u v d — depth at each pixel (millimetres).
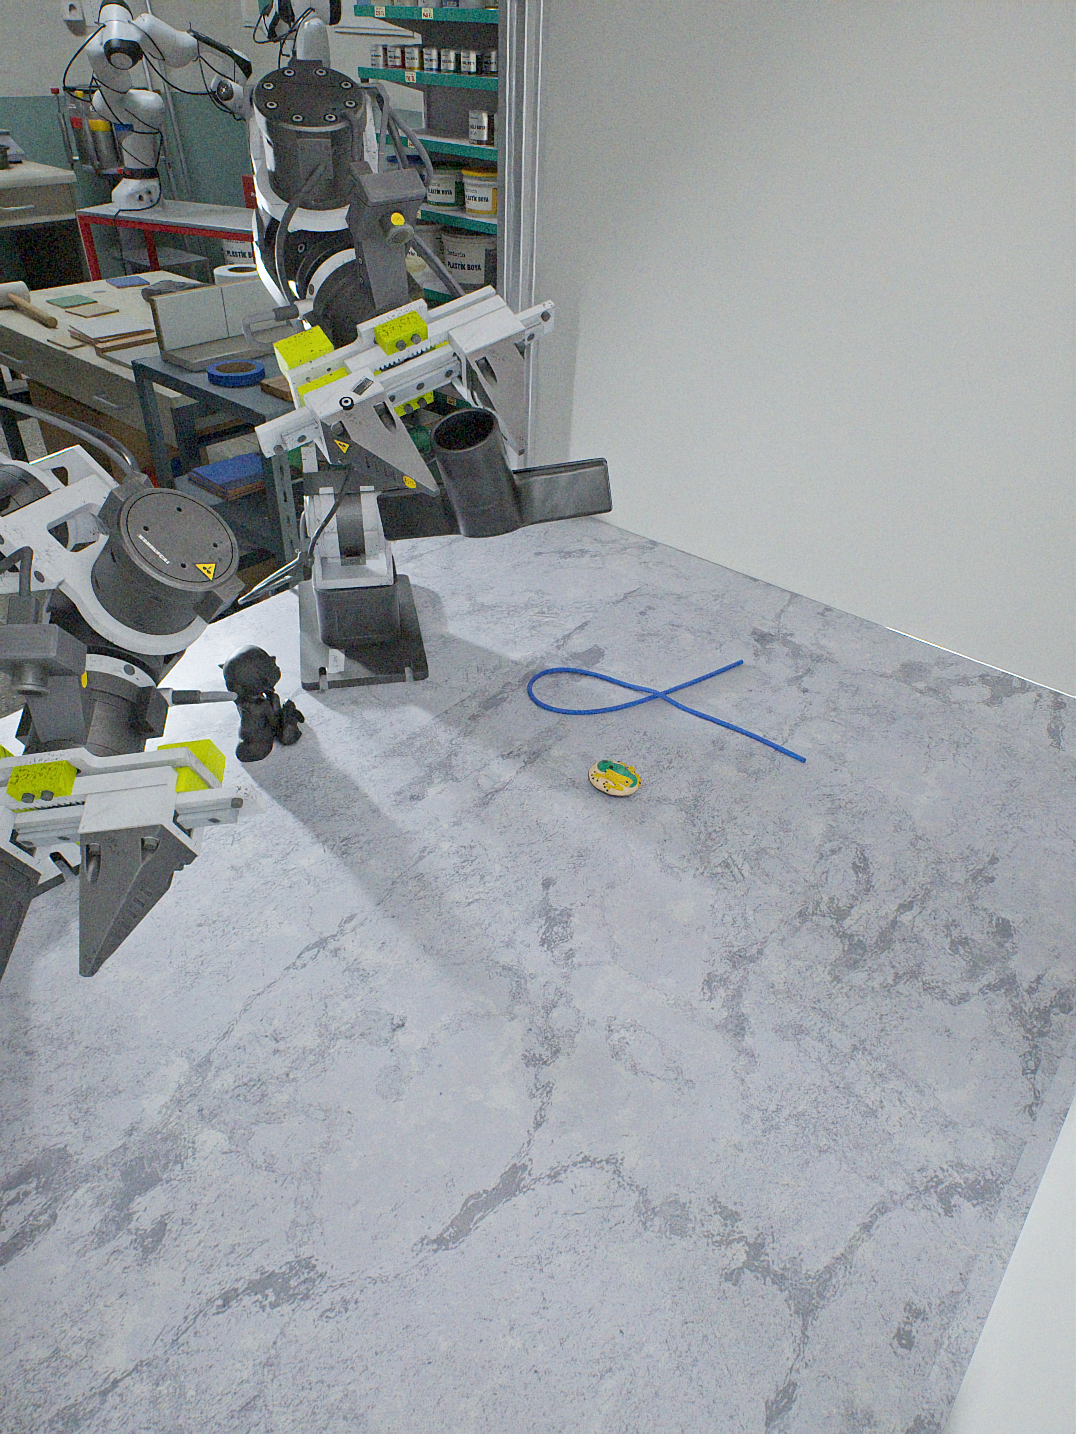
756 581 1147
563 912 713
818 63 859
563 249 1118
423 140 3541
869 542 1035
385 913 707
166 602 469
